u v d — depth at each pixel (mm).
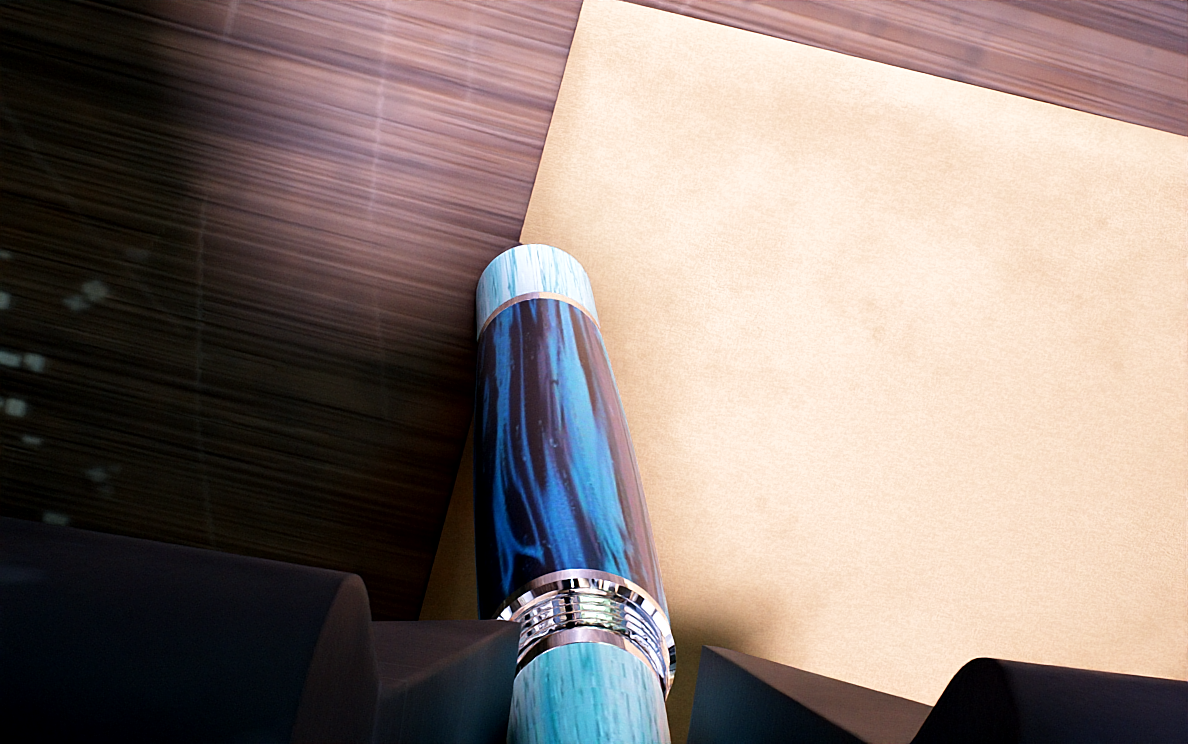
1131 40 248
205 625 92
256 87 243
